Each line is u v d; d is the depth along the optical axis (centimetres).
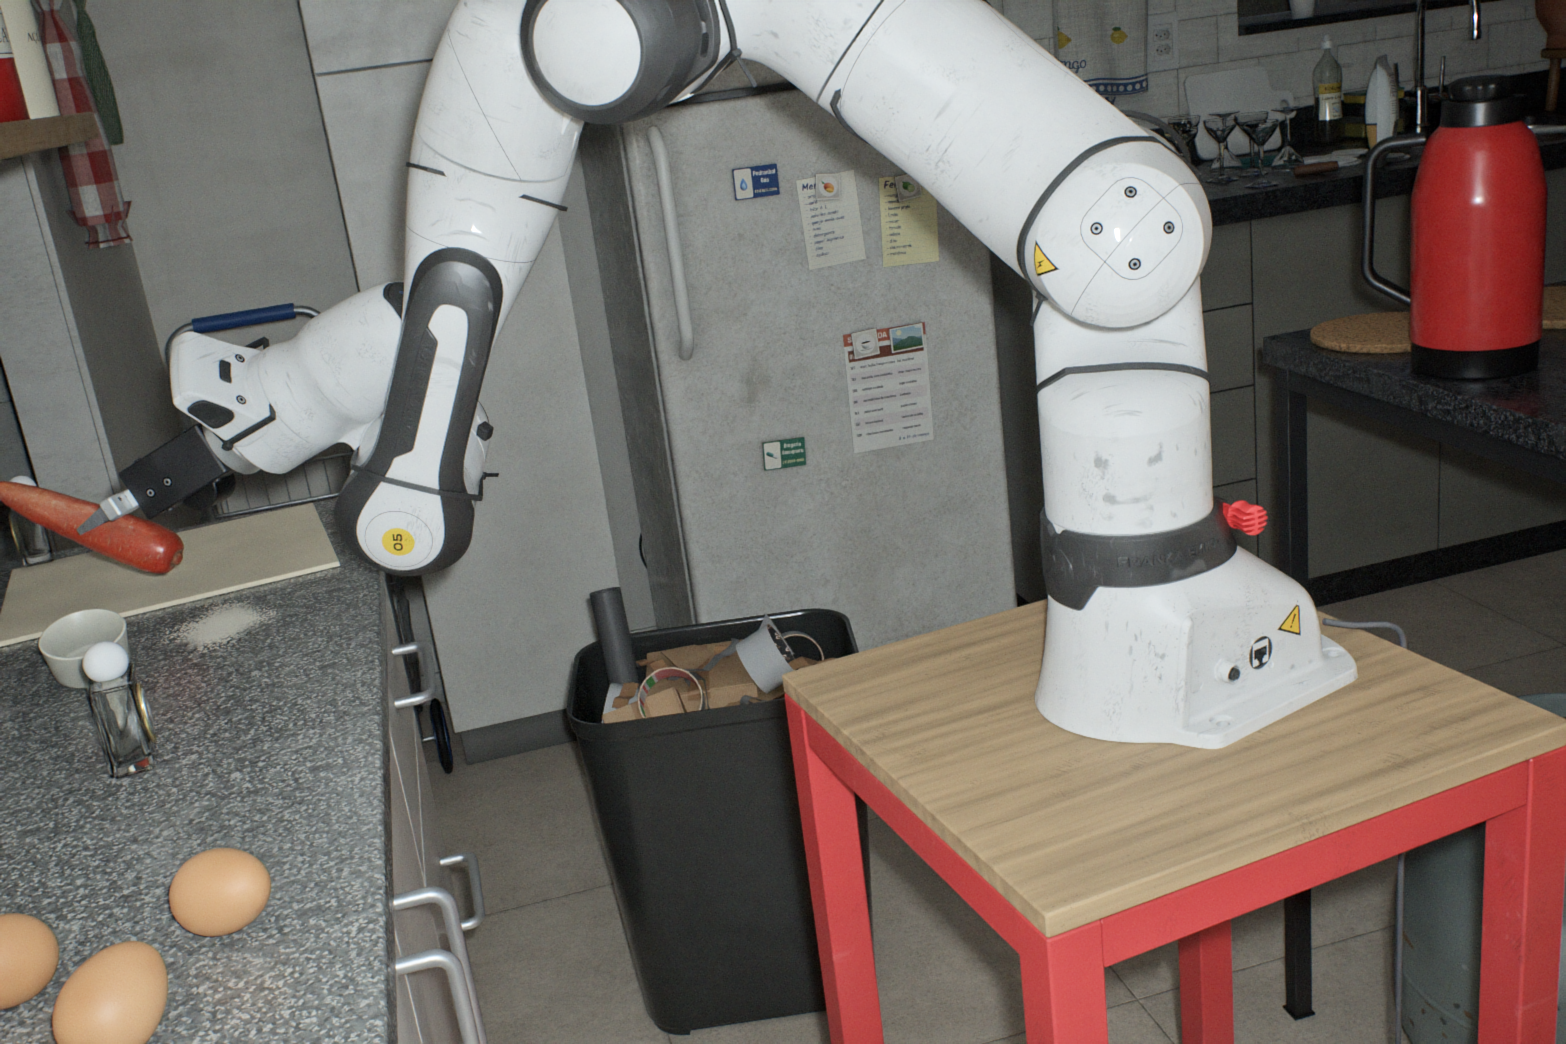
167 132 276.9
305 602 120.7
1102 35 308.8
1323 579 310.4
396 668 142.0
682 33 87.2
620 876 195.5
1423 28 328.5
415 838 122.1
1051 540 98.3
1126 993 200.7
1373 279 144.6
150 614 122.6
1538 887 96.0
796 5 87.7
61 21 218.2
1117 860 84.8
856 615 266.7
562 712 292.6
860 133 92.5
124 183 277.4
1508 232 134.6
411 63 247.8
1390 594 313.6
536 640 279.8
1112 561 95.1
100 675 91.8
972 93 87.0
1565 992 150.0
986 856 86.9
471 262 99.6
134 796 90.5
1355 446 295.3
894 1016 202.2
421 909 113.4
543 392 267.1
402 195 251.5
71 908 78.6
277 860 80.9
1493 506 308.2
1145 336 96.1
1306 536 171.2
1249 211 272.4
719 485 253.2
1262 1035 189.5
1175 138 95.6
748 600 260.5
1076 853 86.0
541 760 288.8
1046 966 82.1
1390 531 303.2
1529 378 138.2
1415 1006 166.5
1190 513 95.0
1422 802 90.0
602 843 255.8
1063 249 82.9
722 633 212.7
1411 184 279.5
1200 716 97.6
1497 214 134.1
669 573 284.7
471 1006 88.5
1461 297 137.6
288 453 112.5
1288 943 189.7
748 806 191.1
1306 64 331.9
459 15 96.1
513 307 261.5
